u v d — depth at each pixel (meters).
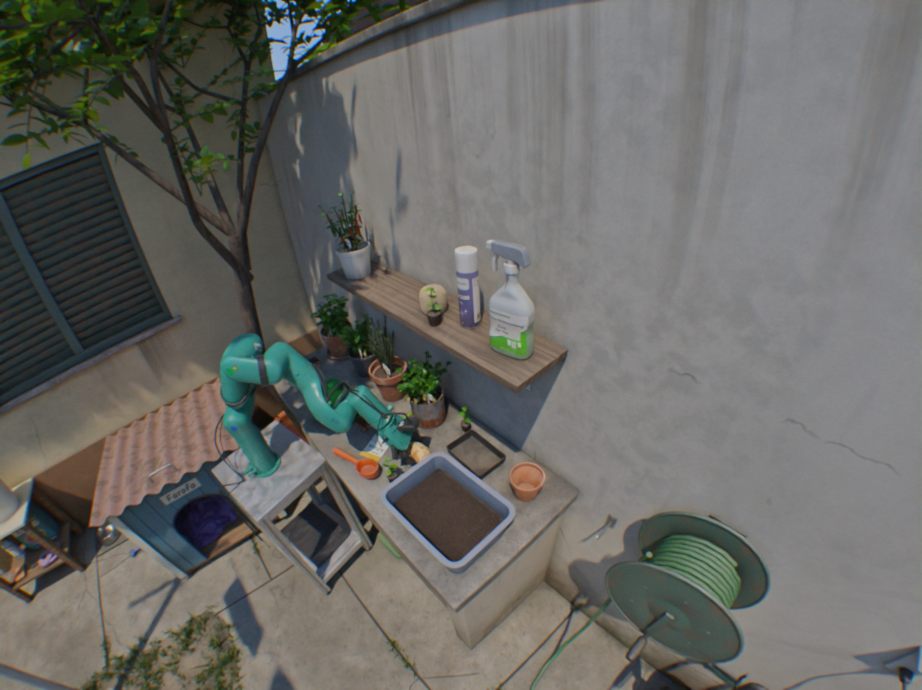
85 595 1.453
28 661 1.077
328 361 1.749
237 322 2.190
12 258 1.196
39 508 1.519
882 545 0.422
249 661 1.311
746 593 0.662
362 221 1.383
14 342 1.320
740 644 0.523
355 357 1.608
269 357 0.966
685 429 0.713
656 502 0.862
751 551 0.620
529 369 0.833
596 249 0.703
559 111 0.611
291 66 1.198
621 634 1.292
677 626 0.656
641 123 0.514
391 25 0.762
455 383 1.394
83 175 1.309
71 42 0.523
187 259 1.829
